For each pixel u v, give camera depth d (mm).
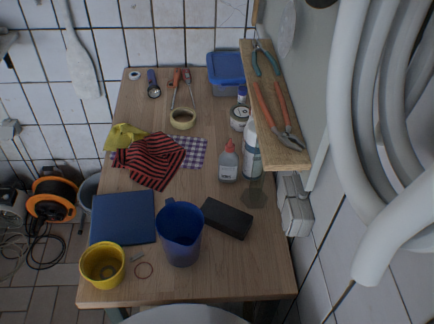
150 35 1450
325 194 716
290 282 903
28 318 1653
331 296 693
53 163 1959
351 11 301
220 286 890
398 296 457
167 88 1438
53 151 1892
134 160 1126
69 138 1834
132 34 1441
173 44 1486
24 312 1671
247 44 1007
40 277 1793
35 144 1846
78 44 1416
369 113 360
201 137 1252
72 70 1503
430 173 184
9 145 1838
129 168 1111
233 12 1402
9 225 1949
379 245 241
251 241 980
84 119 1747
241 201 1070
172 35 1456
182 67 1570
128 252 943
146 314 727
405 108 369
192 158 1179
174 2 1357
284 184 838
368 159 353
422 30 398
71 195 1905
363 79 348
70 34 1377
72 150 1899
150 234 970
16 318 1650
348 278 612
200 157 1184
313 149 691
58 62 1509
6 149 1858
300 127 773
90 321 1659
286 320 1056
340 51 326
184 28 1440
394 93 350
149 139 1200
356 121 362
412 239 238
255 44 988
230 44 1504
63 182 1894
